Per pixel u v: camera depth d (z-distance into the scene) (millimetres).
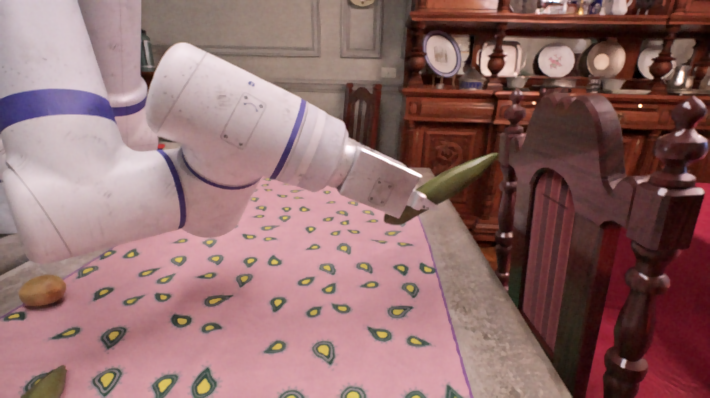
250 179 407
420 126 2231
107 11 615
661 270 391
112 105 737
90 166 336
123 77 721
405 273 609
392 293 550
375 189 411
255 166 369
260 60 2616
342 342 444
